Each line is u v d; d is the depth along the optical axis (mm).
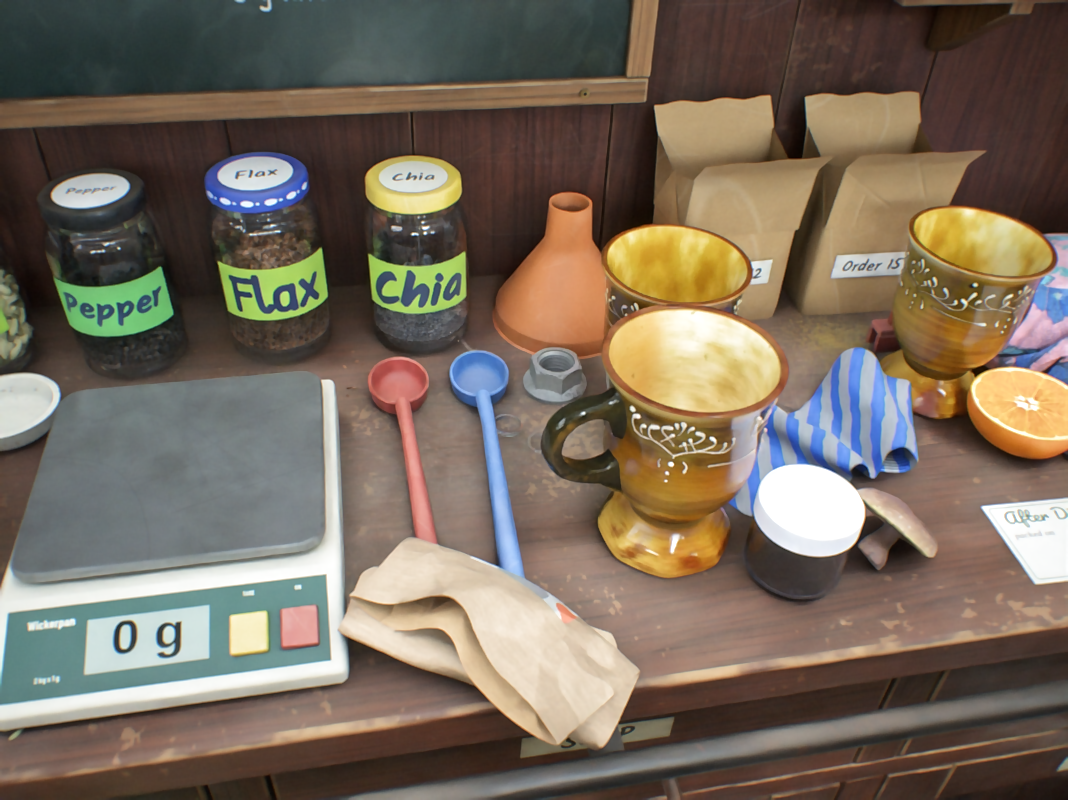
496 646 434
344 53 610
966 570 534
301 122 643
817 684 499
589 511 559
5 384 604
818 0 657
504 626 441
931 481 589
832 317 726
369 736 450
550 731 413
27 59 577
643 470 473
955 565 537
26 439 573
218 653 448
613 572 524
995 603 517
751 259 680
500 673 426
